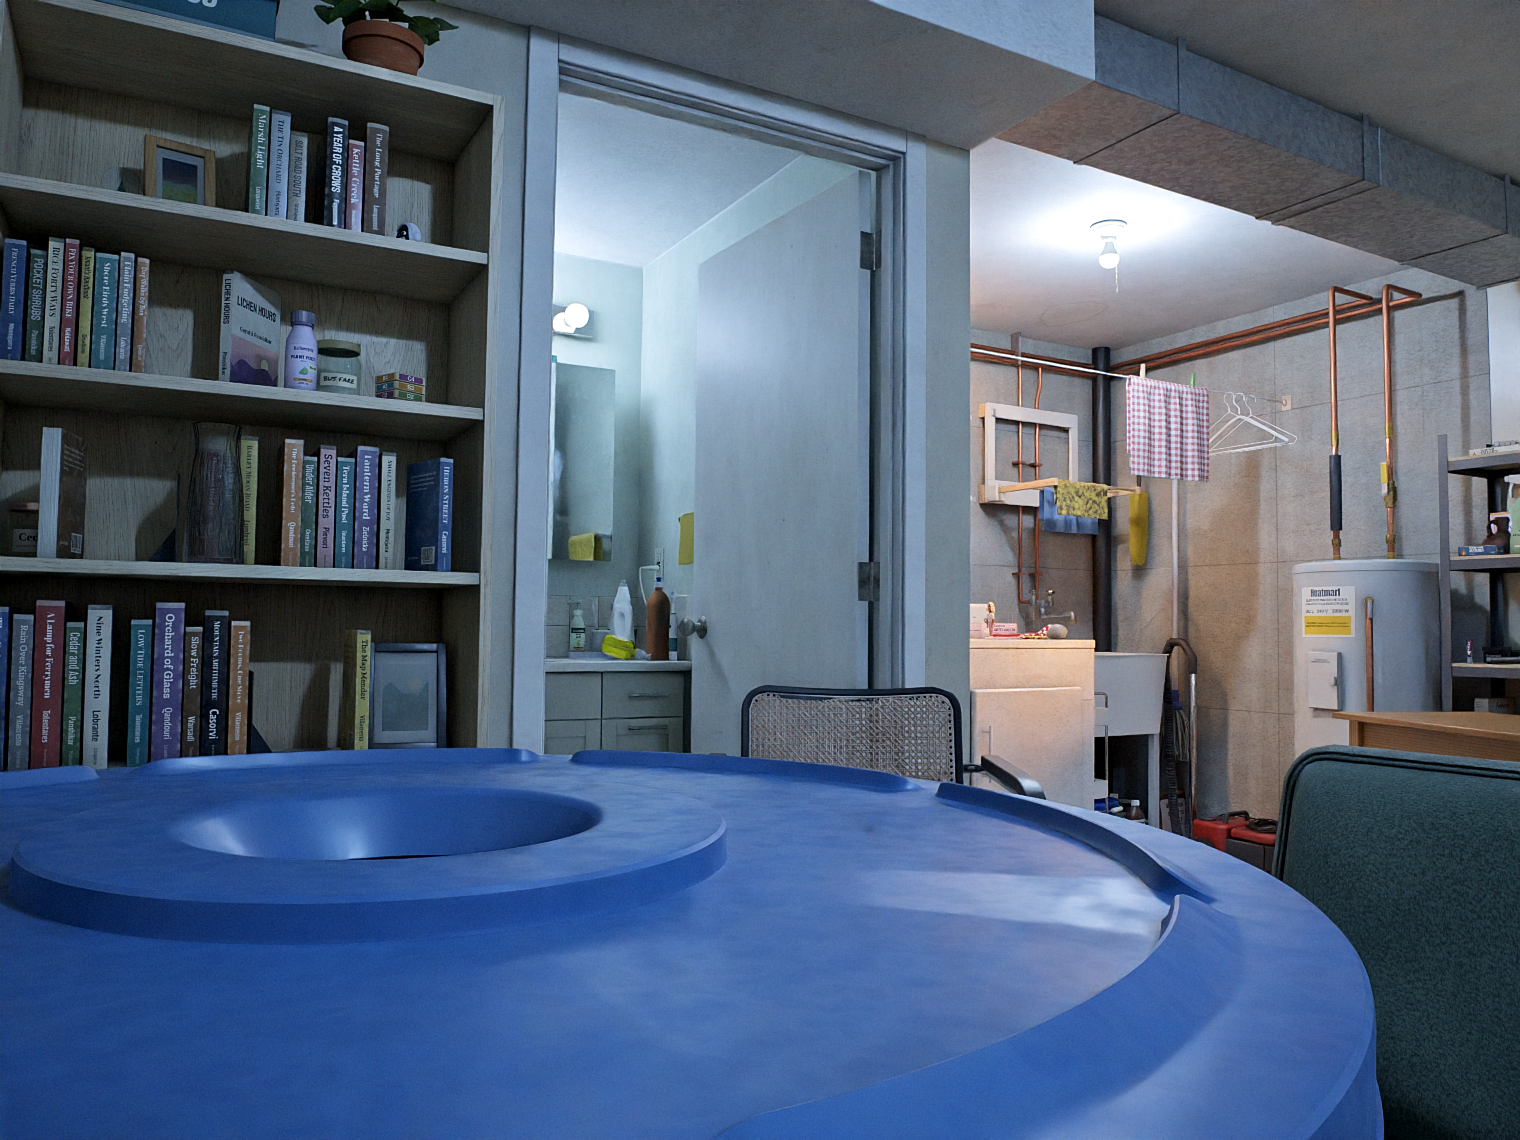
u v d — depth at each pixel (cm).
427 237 194.2
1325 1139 20.8
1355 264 392.8
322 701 183.0
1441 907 103.1
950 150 257.2
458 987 27.7
